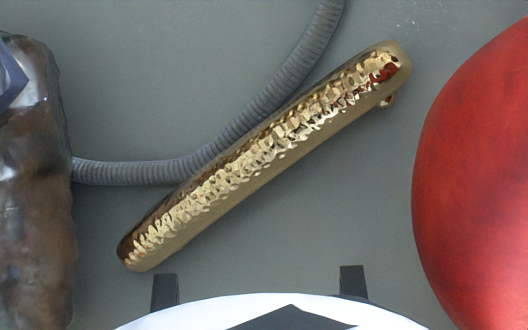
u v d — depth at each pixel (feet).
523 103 0.637
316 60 0.900
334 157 0.903
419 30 0.880
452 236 0.650
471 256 0.640
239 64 0.934
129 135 0.970
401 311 0.881
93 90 0.984
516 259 0.622
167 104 0.957
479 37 0.863
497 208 0.626
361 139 0.895
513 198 0.621
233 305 0.604
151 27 0.964
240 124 0.913
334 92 0.846
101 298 0.977
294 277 0.913
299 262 0.912
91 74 0.985
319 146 0.908
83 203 0.985
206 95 0.945
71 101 0.991
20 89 0.864
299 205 0.913
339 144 0.902
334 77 0.852
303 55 0.895
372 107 0.861
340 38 0.903
